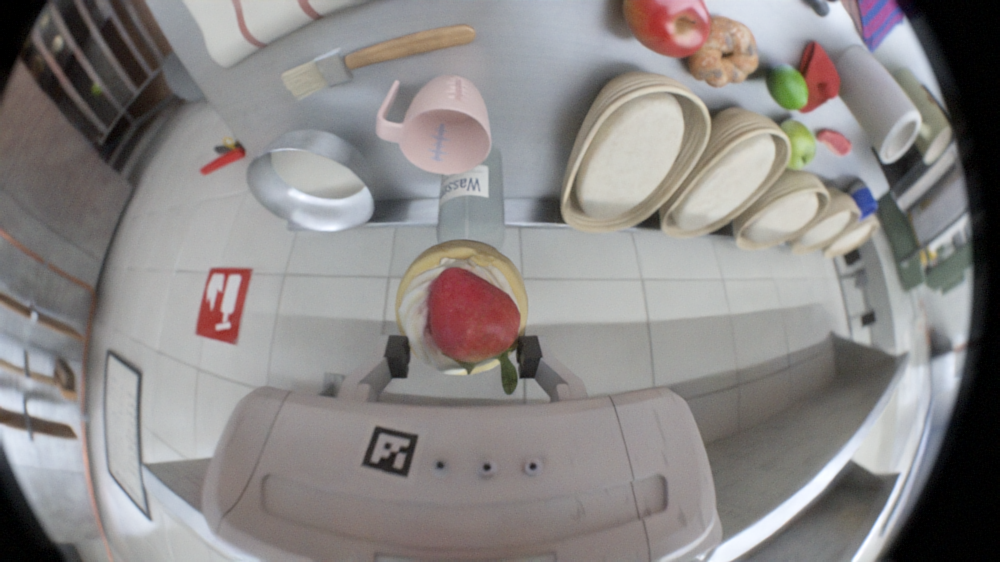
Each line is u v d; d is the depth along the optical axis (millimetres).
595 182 310
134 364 354
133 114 740
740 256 425
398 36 208
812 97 125
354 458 79
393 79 256
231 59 176
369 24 192
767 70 153
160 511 214
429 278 136
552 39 208
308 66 220
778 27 99
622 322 390
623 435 86
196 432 316
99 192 398
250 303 416
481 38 214
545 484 74
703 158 250
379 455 81
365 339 392
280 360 379
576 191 358
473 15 191
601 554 51
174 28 113
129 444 263
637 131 230
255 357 379
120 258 481
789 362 330
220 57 166
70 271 283
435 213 451
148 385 339
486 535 62
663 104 196
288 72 220
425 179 420
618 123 229
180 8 97
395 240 453
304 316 406
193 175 573
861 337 855
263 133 301
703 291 402
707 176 264
